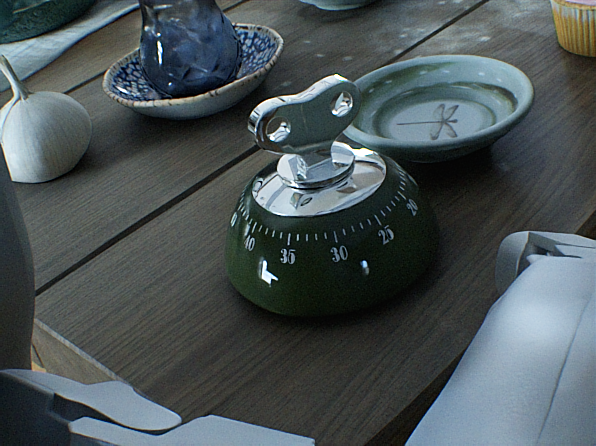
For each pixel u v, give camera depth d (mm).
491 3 561
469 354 125
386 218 320
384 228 318
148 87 522
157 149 469
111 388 156
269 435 140
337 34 561
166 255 382
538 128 416
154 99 509
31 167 442
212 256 375
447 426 110
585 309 127
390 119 432
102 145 486
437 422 112
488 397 112
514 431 105
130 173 452
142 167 455
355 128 399
